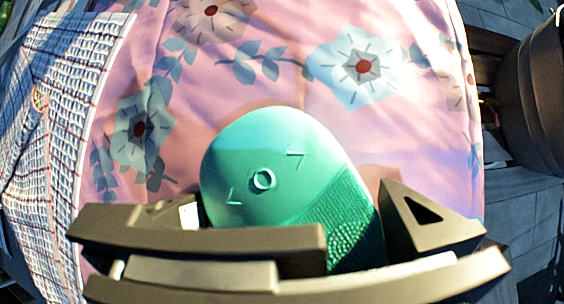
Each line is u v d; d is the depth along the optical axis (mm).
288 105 119
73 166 90
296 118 97
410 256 77
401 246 86
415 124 128
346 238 91
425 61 132
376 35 128
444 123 130
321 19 124
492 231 1037
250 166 89
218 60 114
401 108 127
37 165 77
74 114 92
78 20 92
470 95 132
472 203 127
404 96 128
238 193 88
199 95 112
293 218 89
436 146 129
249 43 118
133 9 106
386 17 130
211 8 115
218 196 88
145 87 106
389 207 99
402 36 131
